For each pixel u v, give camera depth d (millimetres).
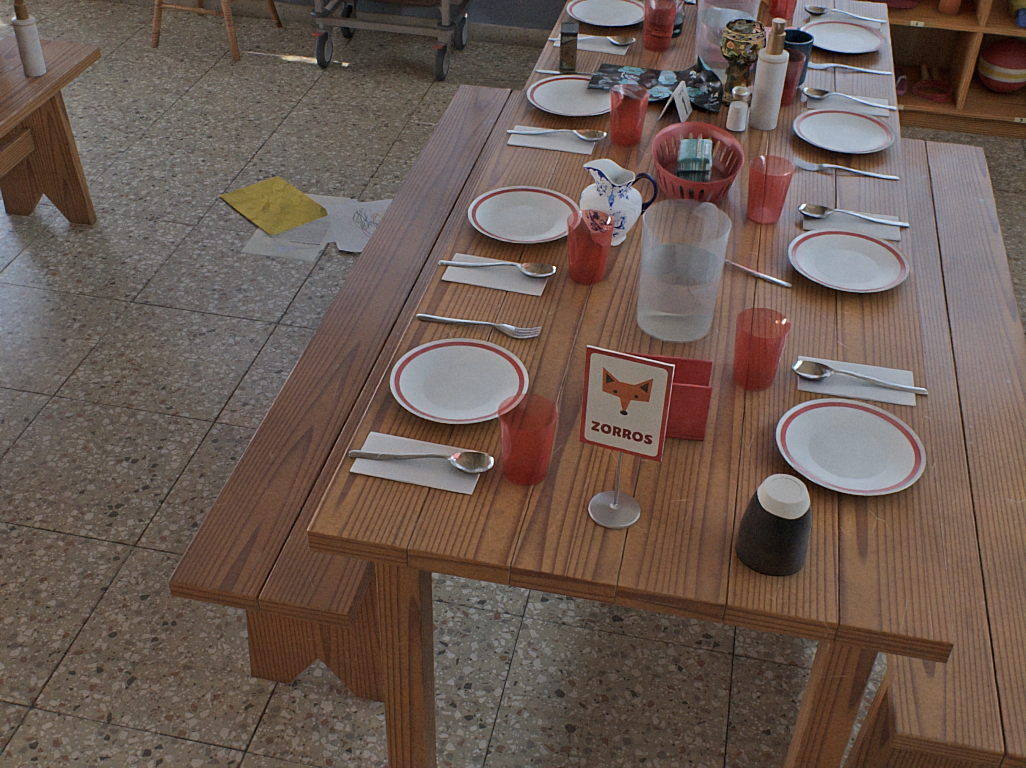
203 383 2822
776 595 1350
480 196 2024
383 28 4163
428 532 1417
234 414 2735
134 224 3392
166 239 3331
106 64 4264
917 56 4170
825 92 2406
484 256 1908
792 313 1799
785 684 2163
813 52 2602
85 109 3972
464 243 1938
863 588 1361
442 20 4098
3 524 2439
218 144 3794
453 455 1503
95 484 2539
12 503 2488
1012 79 3923
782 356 1712
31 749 2021
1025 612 1720
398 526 1424
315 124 3922
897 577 1376
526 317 1776
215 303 3087
